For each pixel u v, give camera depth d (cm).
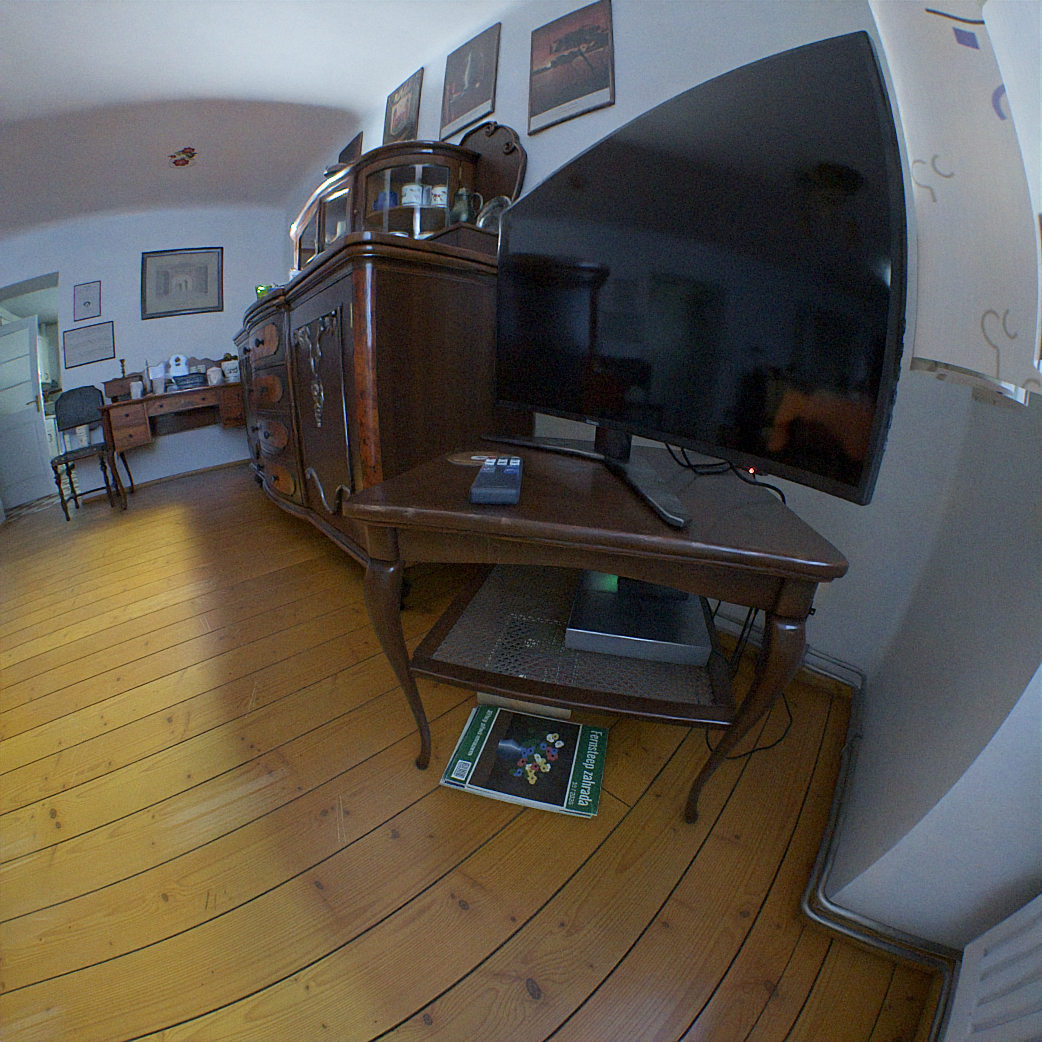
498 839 57.7
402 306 86.8
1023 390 17.6
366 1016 28.5
